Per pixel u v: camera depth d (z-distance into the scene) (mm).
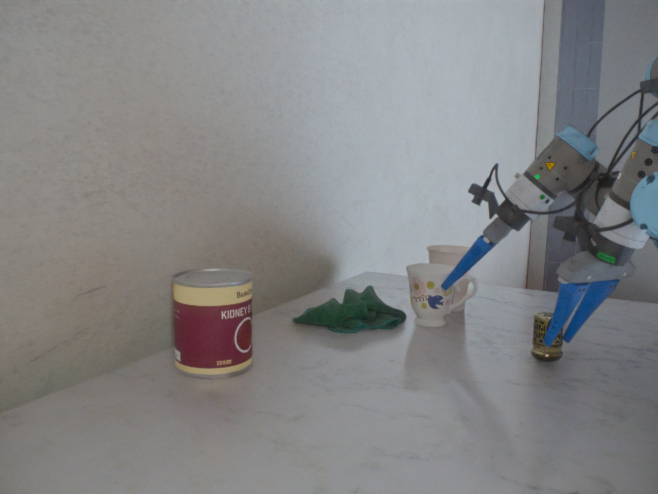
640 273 4079
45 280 679
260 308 1108
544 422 578
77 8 685
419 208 1930
